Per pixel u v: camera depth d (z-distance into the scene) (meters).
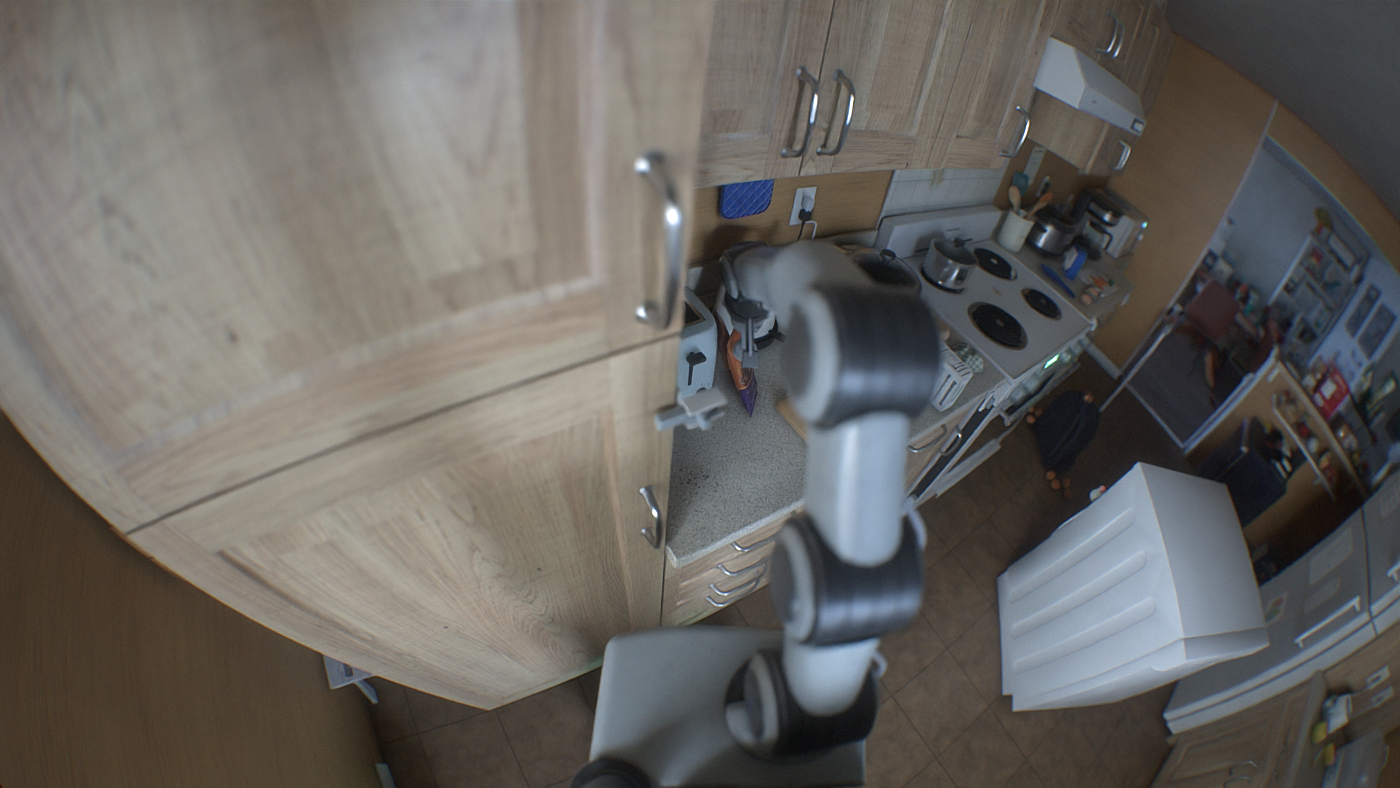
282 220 0.187
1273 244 2.529
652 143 0.282
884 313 0.264
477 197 0.250
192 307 0.175
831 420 0.279
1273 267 2.611
